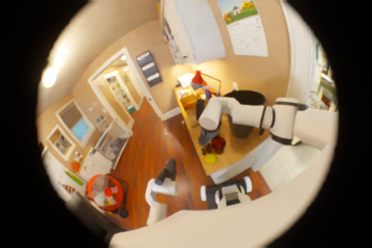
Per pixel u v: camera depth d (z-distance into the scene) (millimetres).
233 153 512
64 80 505
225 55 622
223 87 977
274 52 228
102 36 619
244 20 242
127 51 1296
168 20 595
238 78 645
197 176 1107
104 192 648
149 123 2650
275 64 264
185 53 743
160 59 1633
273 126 187
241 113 240
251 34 280
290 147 736
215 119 269
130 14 555
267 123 193
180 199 891
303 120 86
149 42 1351
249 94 489
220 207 246
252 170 865
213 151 580
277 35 149
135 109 4171
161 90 2037
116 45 1130
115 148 1965
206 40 526
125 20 632
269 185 590
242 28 300
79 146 1106
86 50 574
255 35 262
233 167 564
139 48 1363
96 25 310
